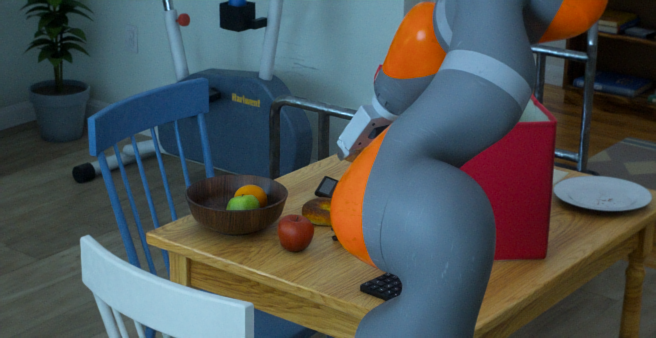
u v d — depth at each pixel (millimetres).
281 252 2665
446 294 1836
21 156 5431
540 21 2001
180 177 5227
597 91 6084
